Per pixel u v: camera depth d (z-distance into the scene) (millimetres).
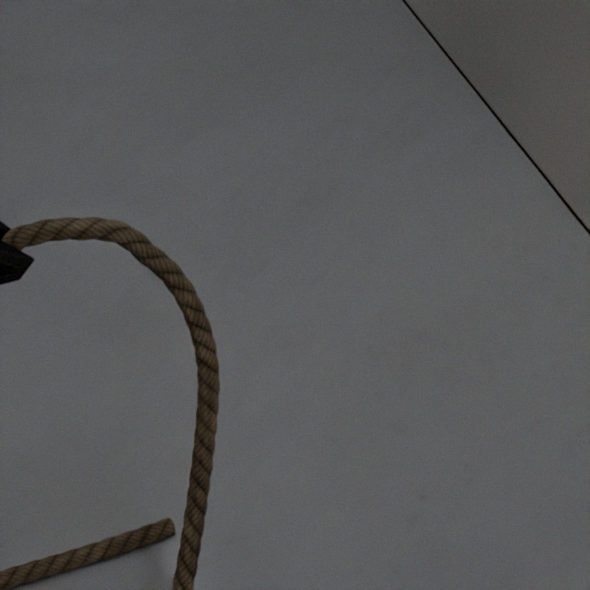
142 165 926
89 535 722
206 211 897
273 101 979
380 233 888
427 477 755
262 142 947
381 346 821
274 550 719
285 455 762
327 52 1021
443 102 985
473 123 969
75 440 765
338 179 923
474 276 864
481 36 975
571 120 891
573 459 767
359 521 734
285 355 813
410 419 783
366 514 737
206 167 927
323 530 729
